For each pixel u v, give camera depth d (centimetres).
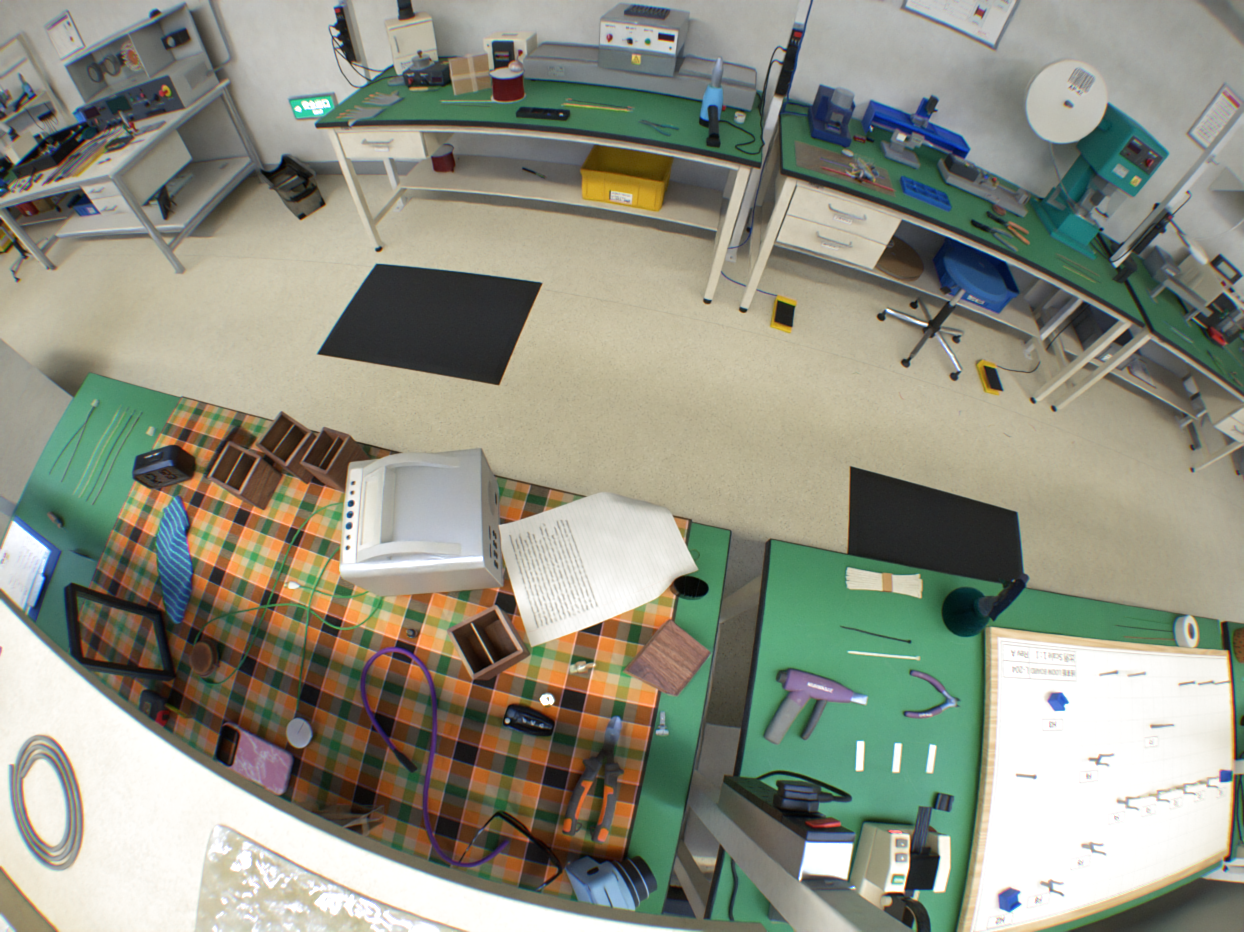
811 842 29.6
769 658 72.3
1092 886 49.3
